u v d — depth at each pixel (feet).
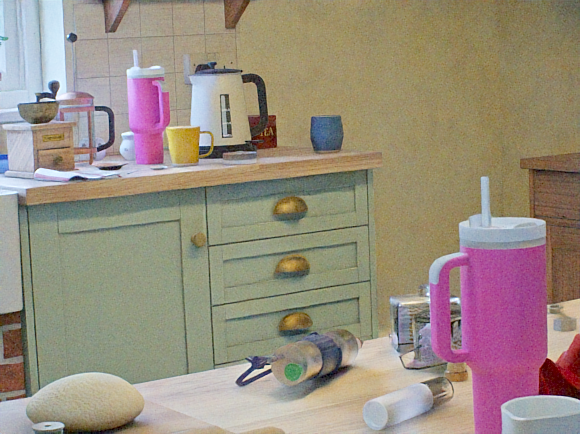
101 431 5.310
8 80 13.161
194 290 11.557
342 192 12.360
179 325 11.532
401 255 15.249
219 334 11.723
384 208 15.071
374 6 14.804
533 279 5.106
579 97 14.958
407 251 15.292
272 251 11.961
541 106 15.405
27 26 13.109
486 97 15.774
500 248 5.068
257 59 14.037
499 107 15.895
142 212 11.234
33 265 10.733
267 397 6.034
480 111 15.738
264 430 5.029
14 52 13.173
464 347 5.223
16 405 5.735
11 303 10.550
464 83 15.577
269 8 14.072
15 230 10.531
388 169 15.064
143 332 11.347
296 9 14.254
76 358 11.025
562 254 13.666
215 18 13.691
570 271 13.605
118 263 11.175
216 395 6.100
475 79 15.663
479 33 15.650
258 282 11.933
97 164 11.761
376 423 5.484
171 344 11.502
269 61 14.118
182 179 11.264
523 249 5.075
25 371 10.838
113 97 13.136
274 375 6.088
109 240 11.116
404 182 15.199
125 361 11.273
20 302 10.614
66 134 11.357
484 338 5.130
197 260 11.552
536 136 15.512
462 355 5.172
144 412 5.566
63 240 10.890
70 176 10.728
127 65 13.193
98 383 5.355
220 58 13.608
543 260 5.148
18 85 13.222
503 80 15.819
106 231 11.095
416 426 5.493
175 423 5.390
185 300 11.516
